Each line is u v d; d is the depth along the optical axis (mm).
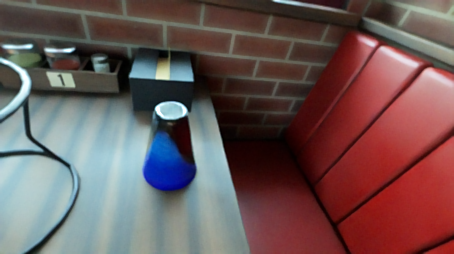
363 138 599
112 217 308
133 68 483
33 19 537
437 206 433
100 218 304
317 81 794
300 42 706
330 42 725
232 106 834
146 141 436
